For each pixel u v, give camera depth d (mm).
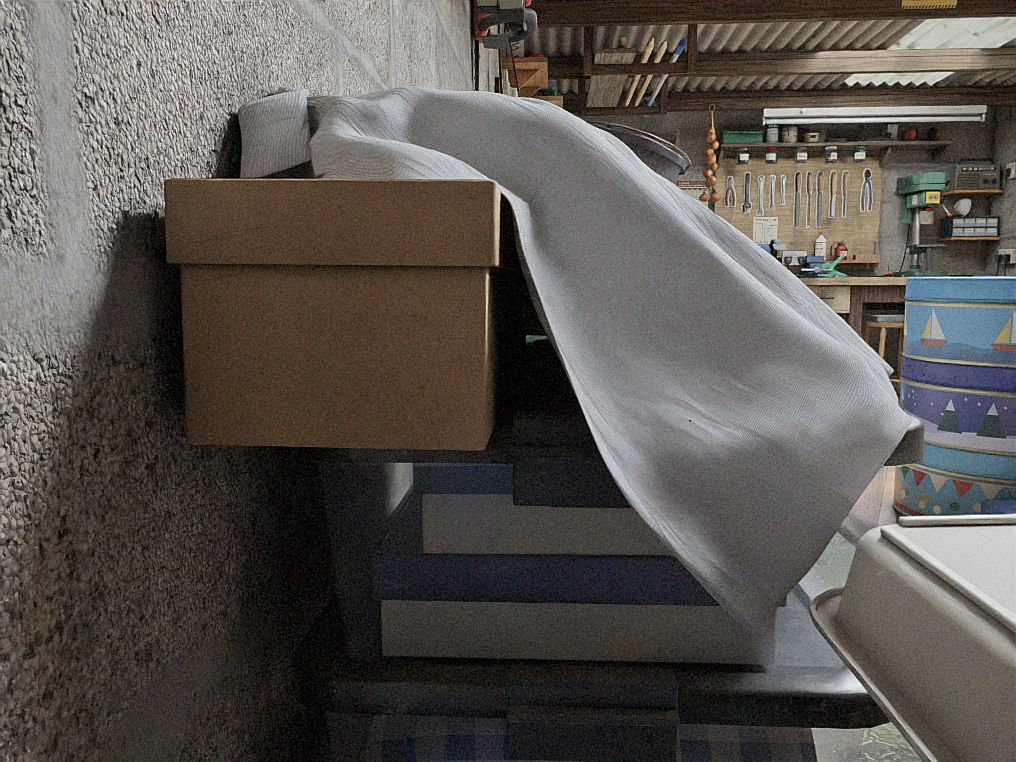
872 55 3941
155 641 417
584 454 453
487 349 407
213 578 489
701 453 449
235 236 395
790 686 489
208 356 407
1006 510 744
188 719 455
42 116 324
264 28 573
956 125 5107
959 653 316
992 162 4991
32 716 319
